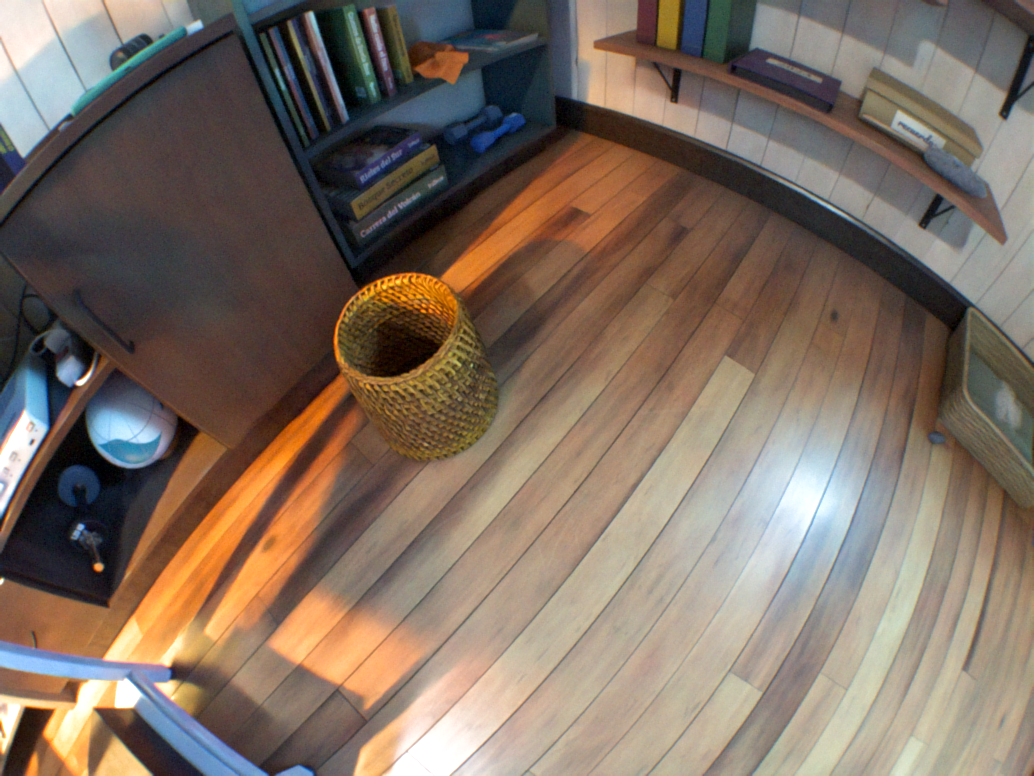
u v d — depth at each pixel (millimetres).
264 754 497
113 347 409
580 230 1039
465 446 749
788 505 662
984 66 310
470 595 646
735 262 953
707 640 572
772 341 836
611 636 595
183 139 353
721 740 483
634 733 511
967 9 245
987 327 670
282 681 574
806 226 1003
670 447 742
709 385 795
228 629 620
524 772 493
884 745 397
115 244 349
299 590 660
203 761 371
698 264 956
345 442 801
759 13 638
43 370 427
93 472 648
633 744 502
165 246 415
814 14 546
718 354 828
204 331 536
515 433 782
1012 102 296
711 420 759
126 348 404
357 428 814
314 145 666
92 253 325
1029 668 331
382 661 596
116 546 607
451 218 1110
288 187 527
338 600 650
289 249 592
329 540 705
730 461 716
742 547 639
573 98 1235
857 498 646
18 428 318
